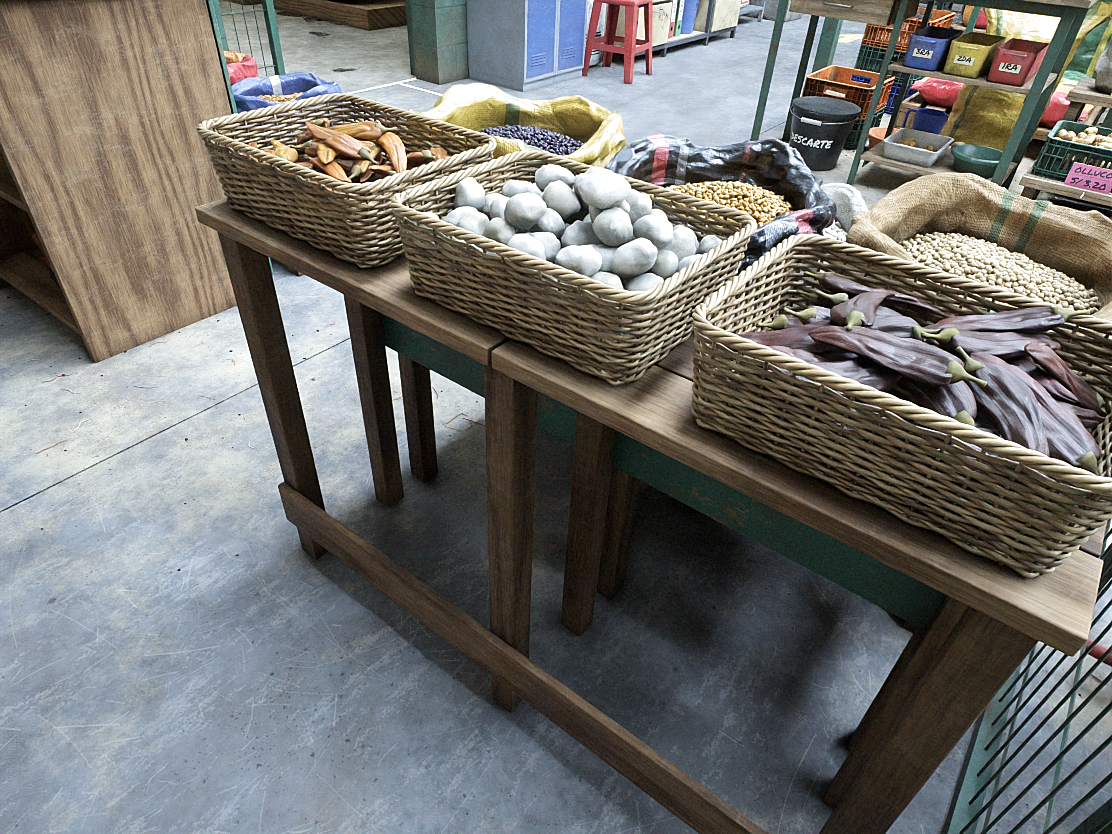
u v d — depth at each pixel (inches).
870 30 159.26
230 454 63.46
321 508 52.45
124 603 50.67
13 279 79.15
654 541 57.60
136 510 57.69
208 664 47.23
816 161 129.84
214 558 54.21
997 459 18.53
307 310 83.65
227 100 73.03
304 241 35.31
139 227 71.27
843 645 50.64
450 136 37.39
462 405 70.62
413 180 32.06
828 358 23.71
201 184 74.47
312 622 50.14
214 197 76.16
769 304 27.77
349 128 35.60
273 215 35.40
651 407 25.82
